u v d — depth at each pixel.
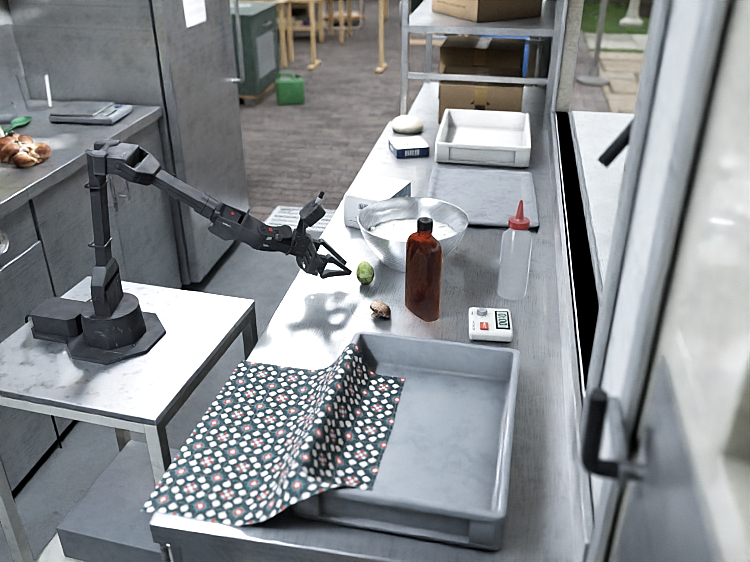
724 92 0.545
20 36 2.921
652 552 0.622
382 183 1.939
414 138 2.461
